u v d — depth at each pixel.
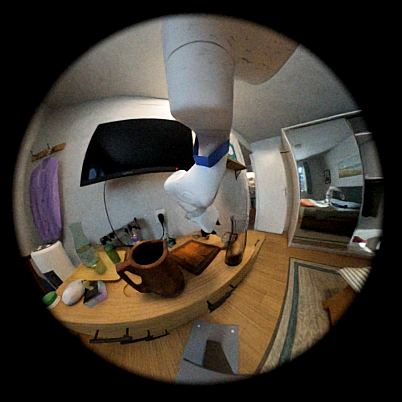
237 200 0.929
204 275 0.187
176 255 0.292
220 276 0.170
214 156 0.127
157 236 0.455
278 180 1.033
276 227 1.105
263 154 1.202
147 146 0.273
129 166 0.237
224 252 0.313
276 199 1.140
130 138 0.204
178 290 0.093
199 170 0.136
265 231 1.379
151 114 0.320
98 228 0.177
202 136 0.132
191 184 0.123
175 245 0.411
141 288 0.055
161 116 0.383
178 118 0.057
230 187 0.844
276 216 1.137
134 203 0.378
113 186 0.279
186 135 0.384
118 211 0.306
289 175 0.824
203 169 0.138
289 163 0.683
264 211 1.447
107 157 0.146
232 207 0.869
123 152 0.202
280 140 0.710
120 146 0.181
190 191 0.127
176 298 0.080
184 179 0.133
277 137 0.741
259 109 0.337
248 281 0.405
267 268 0.441
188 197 0.134
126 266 0.058
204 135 0.126
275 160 0.972
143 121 0.213
